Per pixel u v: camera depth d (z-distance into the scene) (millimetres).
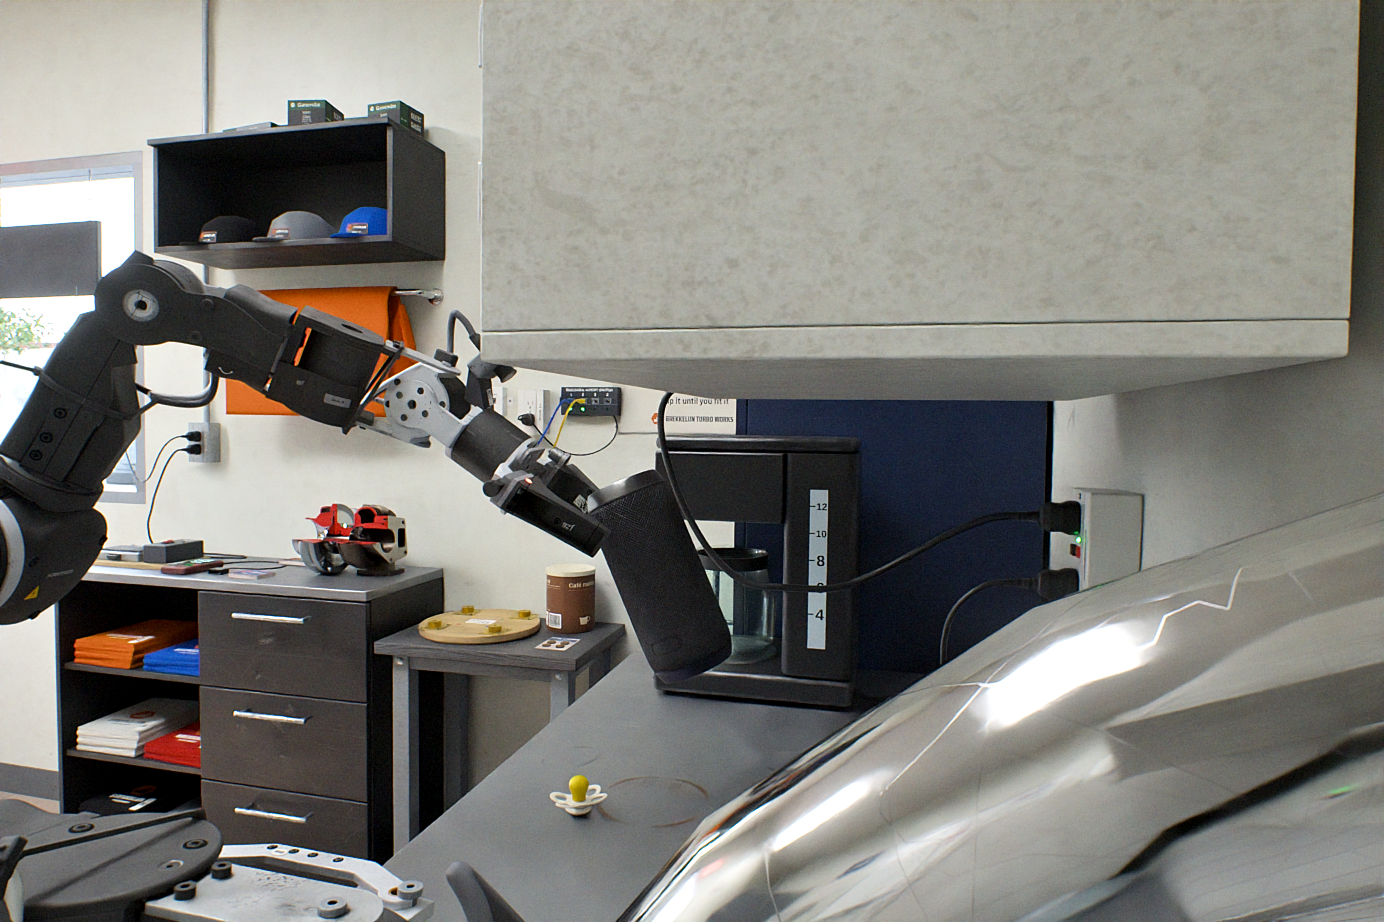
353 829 2008
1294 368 473
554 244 423
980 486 1214
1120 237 360
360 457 2376
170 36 2484
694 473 1064
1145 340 359
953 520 1225
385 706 2058
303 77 2378
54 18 2589
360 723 1993
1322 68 339
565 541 655
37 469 595
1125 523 759
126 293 580
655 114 408
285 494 2441
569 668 1855
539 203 424
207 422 2476
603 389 2160
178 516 2538
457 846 692
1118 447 844
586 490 746
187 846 260
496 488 617
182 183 2286
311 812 2032
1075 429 1048
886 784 50
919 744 51
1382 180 388
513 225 428
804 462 1030
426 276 2305
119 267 575
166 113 2497
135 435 651
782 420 1280
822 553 1028
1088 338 365
